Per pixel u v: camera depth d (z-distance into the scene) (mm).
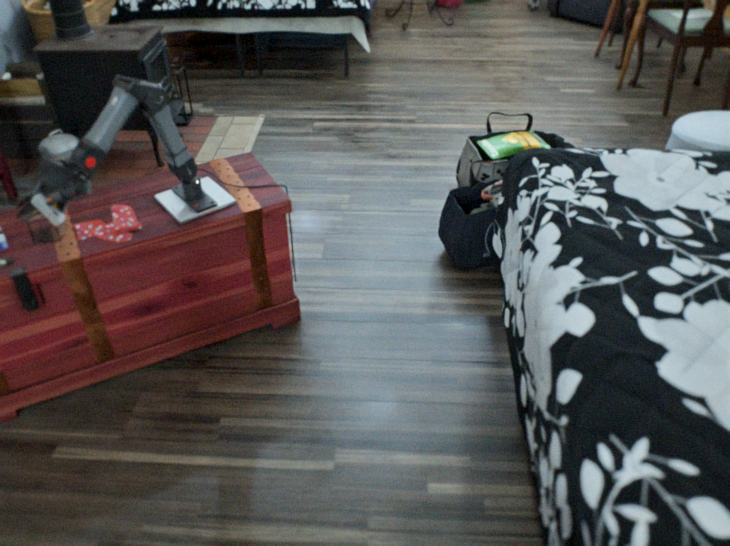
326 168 3307
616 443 1230
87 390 2131
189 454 1927
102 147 1709
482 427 1995
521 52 4646
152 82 3097
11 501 1801
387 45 4788
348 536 1714
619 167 2067
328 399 2092
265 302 2278
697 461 1187
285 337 2323
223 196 2069
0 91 3213
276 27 4072
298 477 1860
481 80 4227
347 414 2042
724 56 4574
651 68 4386
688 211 1872
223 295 2176
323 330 2350
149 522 1750
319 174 3258
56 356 1998
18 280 1782
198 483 1847
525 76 4278
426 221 2909
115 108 1703
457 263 2586
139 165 3334
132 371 2198
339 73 4350
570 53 4625
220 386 2140
